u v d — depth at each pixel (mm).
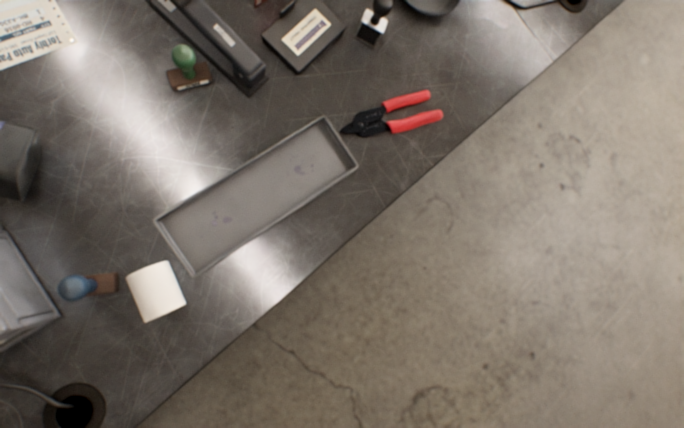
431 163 618
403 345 1607
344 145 574
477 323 1693
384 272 1626
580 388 1769
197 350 510
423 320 1639
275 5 591
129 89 529
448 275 1689
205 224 527
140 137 525
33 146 452
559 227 1846
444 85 641
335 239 569
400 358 1598
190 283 517
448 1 656
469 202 1754
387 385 1572
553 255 1820
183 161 534
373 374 1565
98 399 476
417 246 1673
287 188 558
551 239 1828
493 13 680
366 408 1543
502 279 1746
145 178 520
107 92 522
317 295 1552
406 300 1633
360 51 614
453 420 1617
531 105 1893
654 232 1970
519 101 1880
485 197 1776
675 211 2017
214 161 543
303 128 563
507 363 1703
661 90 2094
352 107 599
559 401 1737
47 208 490
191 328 511
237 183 543
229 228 533
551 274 1806
